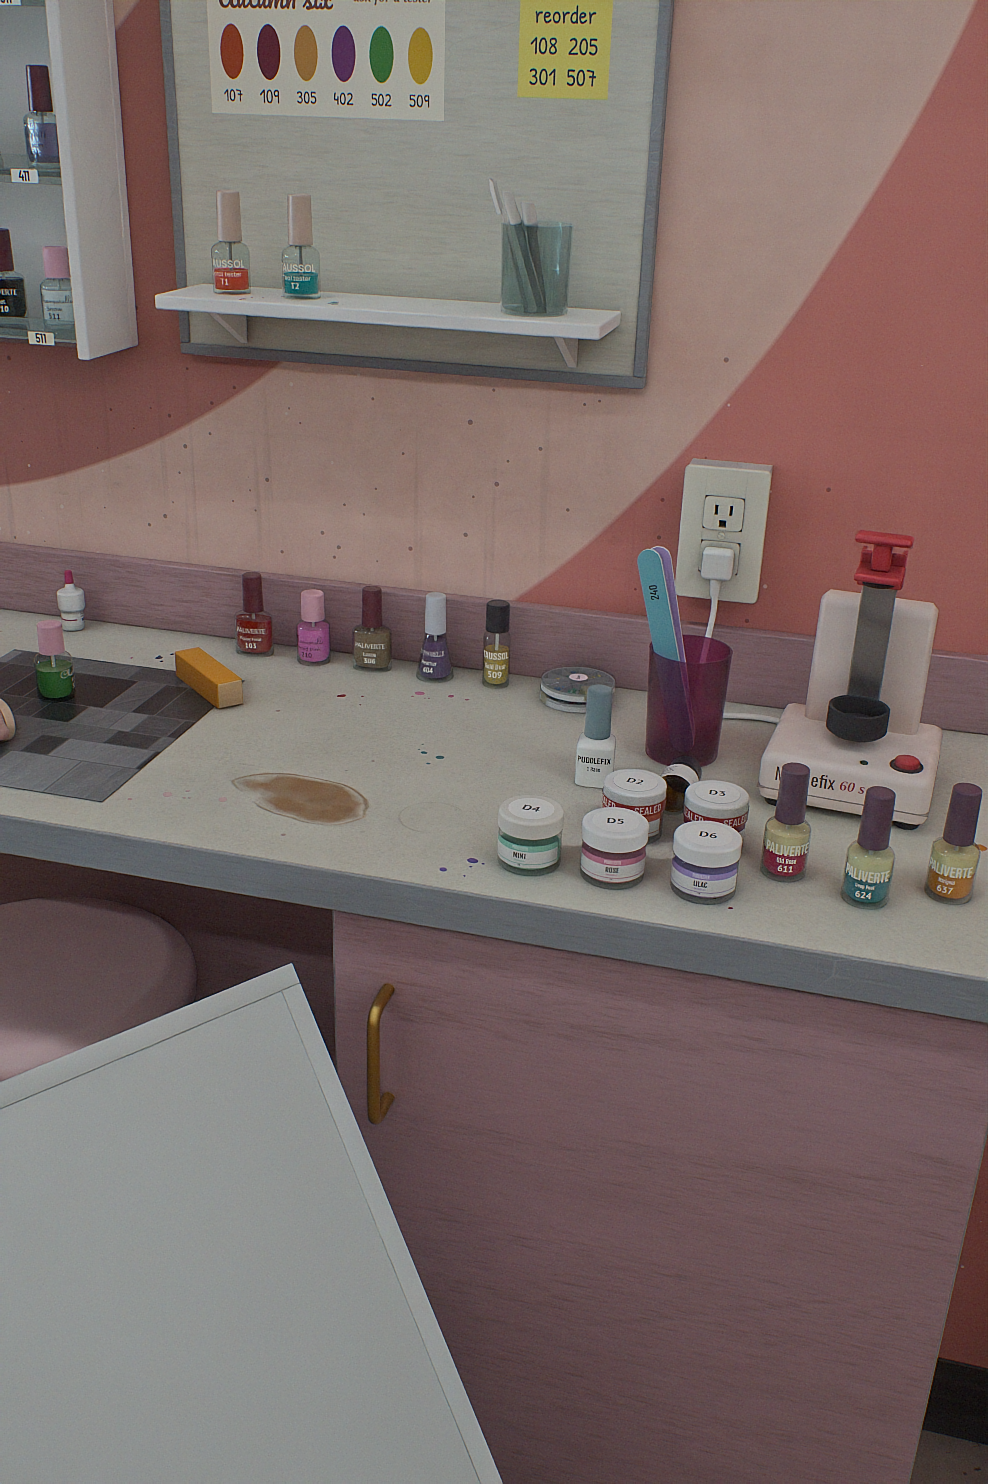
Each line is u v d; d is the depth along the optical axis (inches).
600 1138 41.14
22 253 51.87
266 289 49.53
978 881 39.78
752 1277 41.70
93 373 53.73
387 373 50.65
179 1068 36.00
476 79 45.37
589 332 44.09
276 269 49.64
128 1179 34.46
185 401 53.18
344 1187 37.29
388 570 53.74
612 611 51.99
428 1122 42.64
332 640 54.53
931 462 46.89
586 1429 46.11
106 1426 32.44
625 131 44.81
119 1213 34.09
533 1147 41.94
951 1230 39.14
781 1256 41.10
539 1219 43.02
